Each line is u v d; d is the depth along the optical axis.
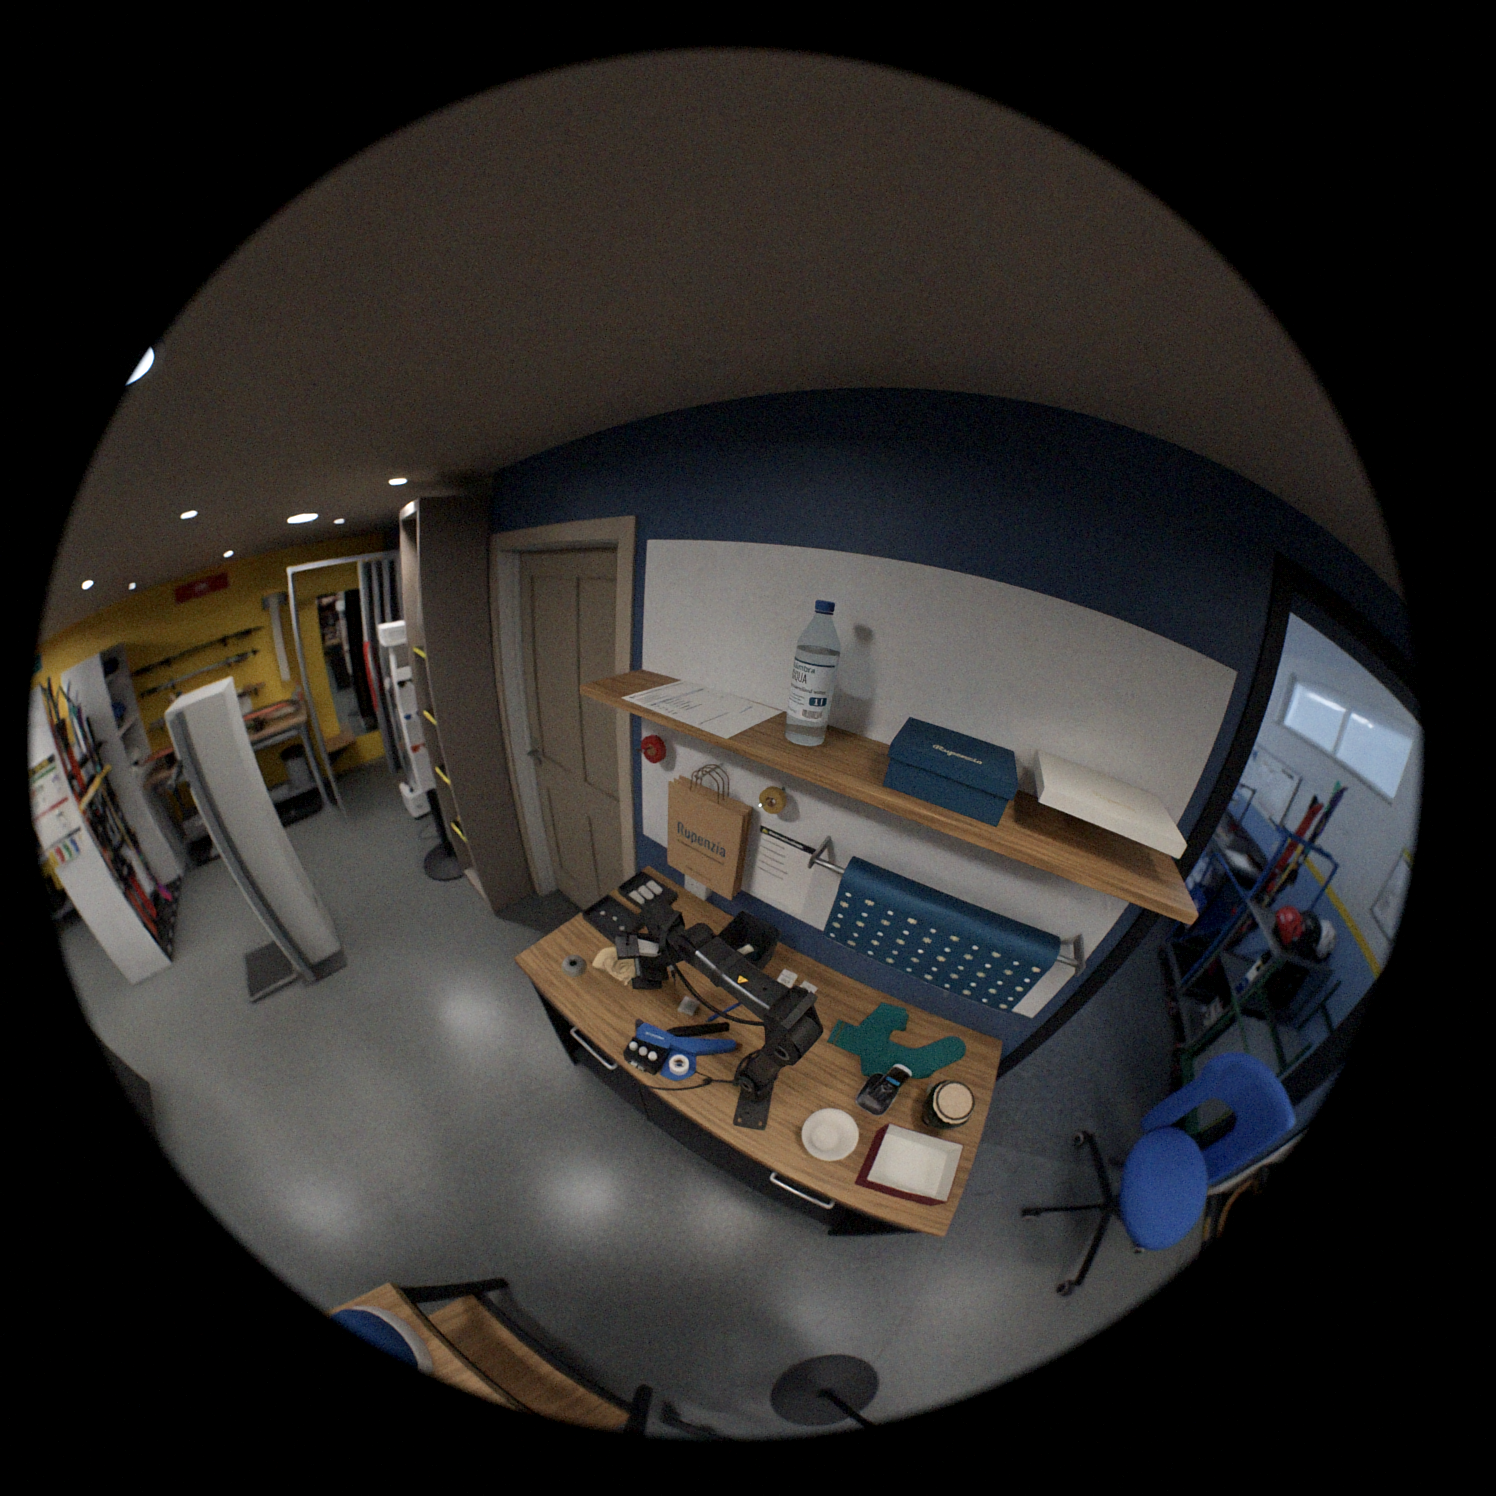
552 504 1.180
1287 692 1.216
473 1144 0.917
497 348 0.417
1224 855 1.465
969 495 0.560
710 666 0.989
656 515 0.959
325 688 2.723
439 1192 0.663
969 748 0.605
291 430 0.392
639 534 1.010
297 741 2.563
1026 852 0.482
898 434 0.585
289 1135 0.494
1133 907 0.546
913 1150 0.566
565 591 1.433
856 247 0.206
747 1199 0.914
